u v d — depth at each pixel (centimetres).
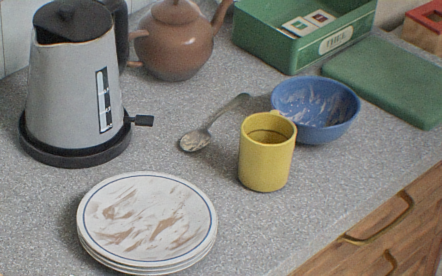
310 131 166.4
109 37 159.6
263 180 161.9
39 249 154.7
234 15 190.7
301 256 156.5
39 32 165.9
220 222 159.0
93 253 151.4
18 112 179.0
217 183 165.6
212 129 175.7
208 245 151.5
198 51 179.9
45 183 165.5
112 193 159.2
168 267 148.2
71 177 166.6
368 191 164.3
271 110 165.3
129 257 148.7
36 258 153.3
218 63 189.8
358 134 174.8
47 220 159.2
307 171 167.8
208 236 151.6
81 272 151.2
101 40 158.1
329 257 174.7
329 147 172.3
